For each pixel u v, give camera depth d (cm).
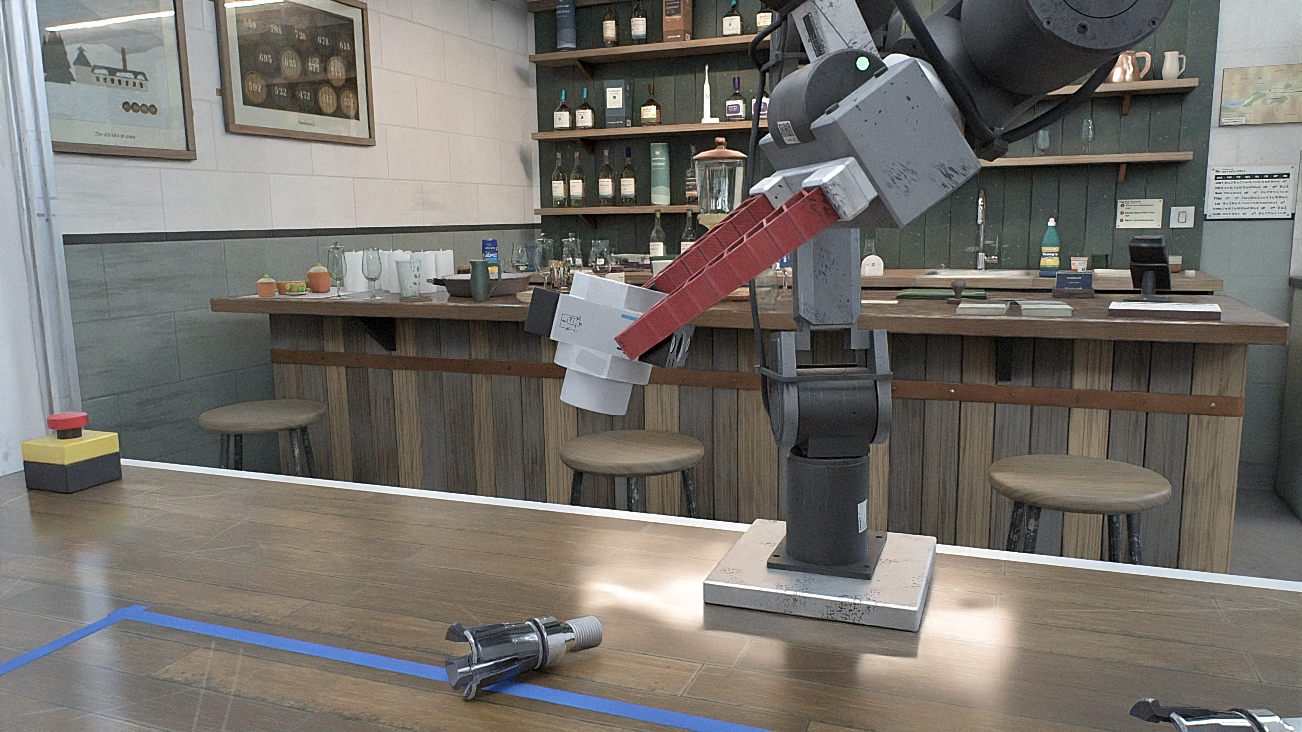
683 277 43.7
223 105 314.4
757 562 74.1
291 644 65.1
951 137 36.5
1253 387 393.3
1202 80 382.0
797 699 56.7
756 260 36.9
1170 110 387.8
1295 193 377.3
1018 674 59.3
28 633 67.6
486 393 284.4
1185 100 385.3
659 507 268.0
